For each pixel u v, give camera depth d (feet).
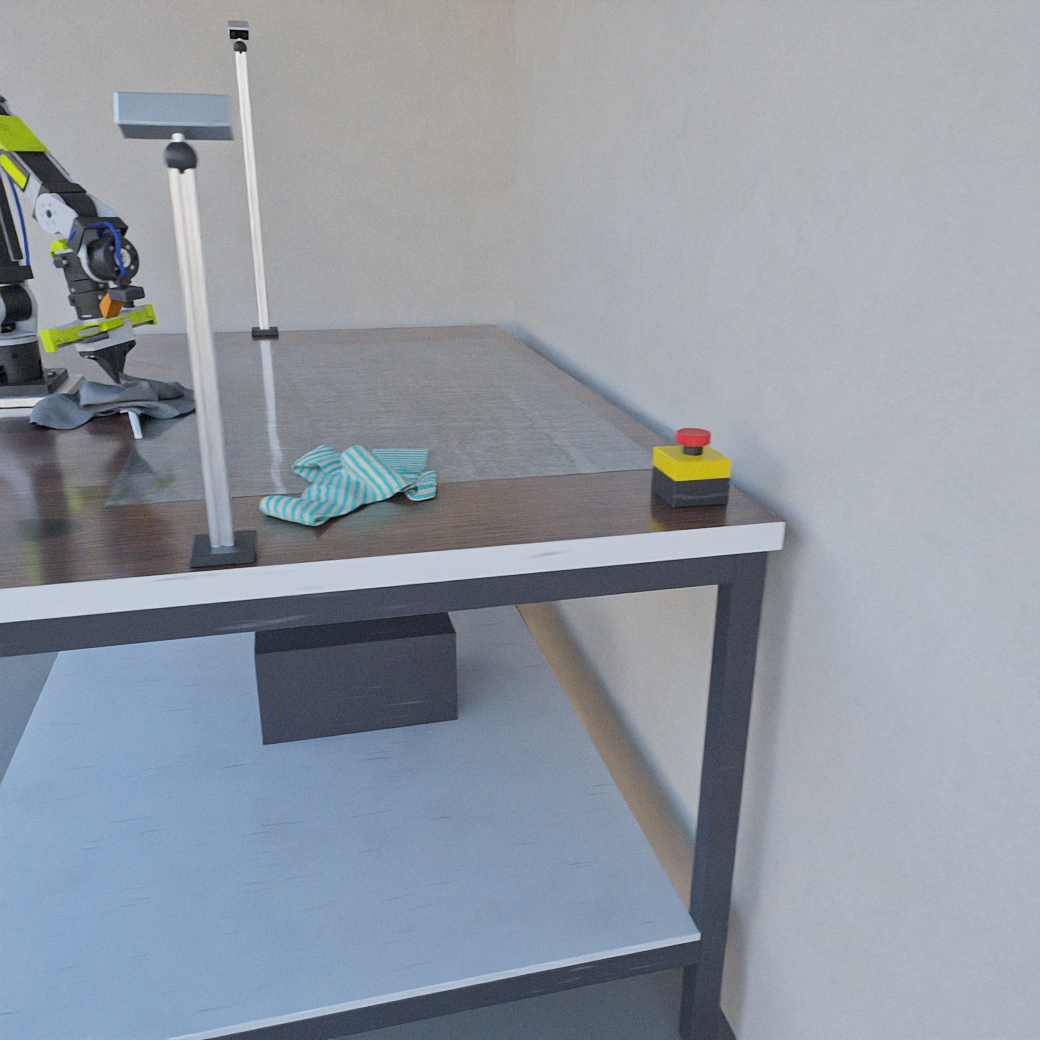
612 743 6.007
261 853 4.416
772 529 3.343
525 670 6.064
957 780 2.690
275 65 6.966
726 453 4.046
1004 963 2.554
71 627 2.865
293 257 7.445
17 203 4.786
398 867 4.335
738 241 3.802
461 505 3.471
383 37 7.063
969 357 2.521
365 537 3.157
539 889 4.212
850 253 3.033
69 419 4.536
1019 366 2.347
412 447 4.190
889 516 2.921
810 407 3.339
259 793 4.840
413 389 5.314
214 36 6.817
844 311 3.088
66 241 4.475
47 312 7.184
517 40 7.220
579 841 4.516
